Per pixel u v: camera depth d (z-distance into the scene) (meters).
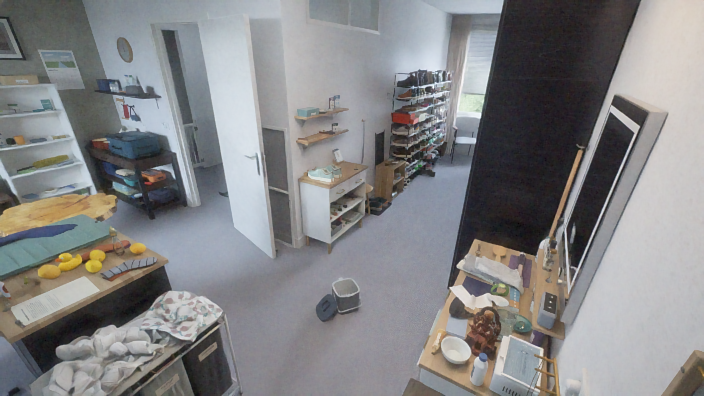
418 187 4.869
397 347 2.159
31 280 1.438
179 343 1.381
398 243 3.376
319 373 1.969
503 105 1.893
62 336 1.315
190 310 1.482
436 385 1.234
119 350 1.261
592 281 1.009
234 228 3.586
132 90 3.334
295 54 2.543
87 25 3.693
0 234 2.609
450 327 1.370
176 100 3.534
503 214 2.138
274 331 2.260
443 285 2.764
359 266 2.987
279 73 2.531
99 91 3.781
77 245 1.650
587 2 1.541
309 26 2.606
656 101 0.889
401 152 4.544
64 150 3.768
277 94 2.624
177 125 3.611
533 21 1.674
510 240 2.181
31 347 1.234
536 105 1.807
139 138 3.495
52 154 3.683
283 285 2.714
